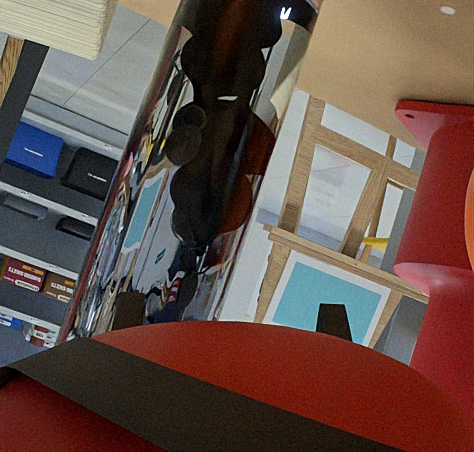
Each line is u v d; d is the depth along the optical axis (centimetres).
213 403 6.8
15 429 8.1
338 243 559.5
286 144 354.2
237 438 6.1
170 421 6.5
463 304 33.9
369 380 8.7
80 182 448.2
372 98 37.8
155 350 8.8
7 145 129.0
